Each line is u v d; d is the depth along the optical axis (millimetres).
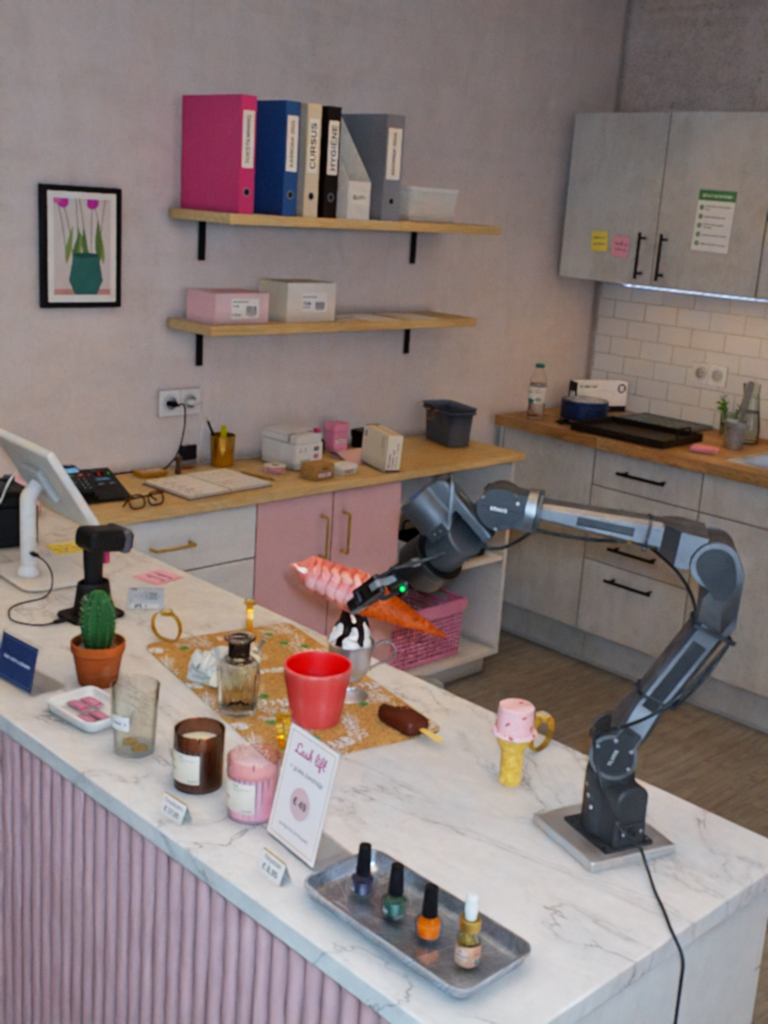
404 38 3981
